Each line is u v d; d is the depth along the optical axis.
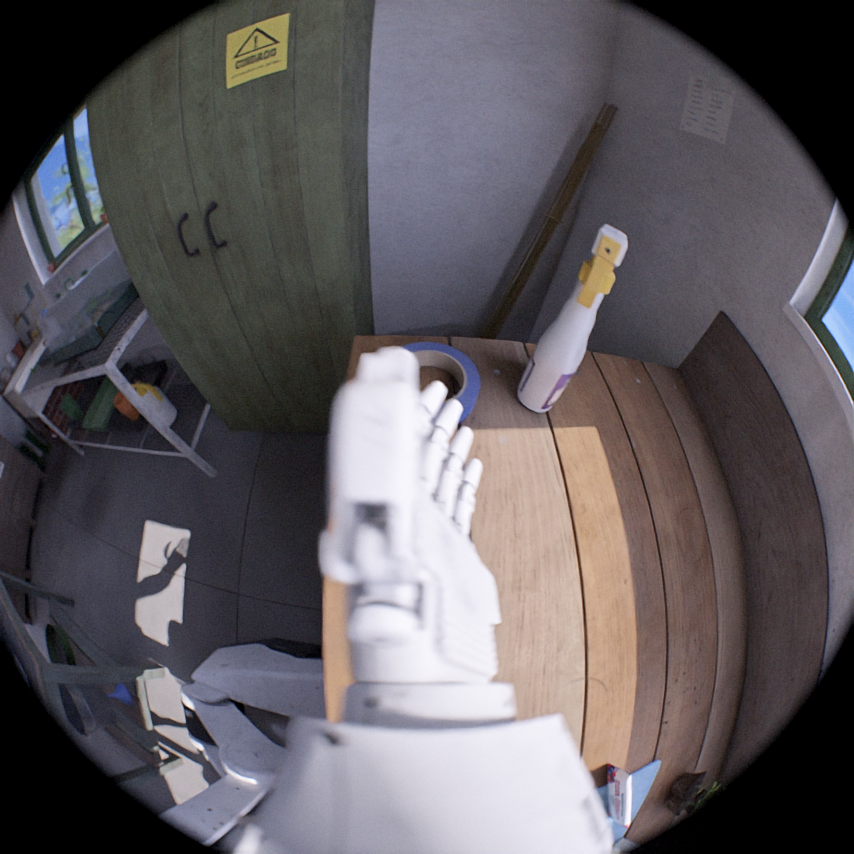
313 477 1.180
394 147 0.573
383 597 0.061
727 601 0.182
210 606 0.807
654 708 0.125
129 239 0.348
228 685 0.415
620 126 0.333
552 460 0.299
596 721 0.135
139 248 0.386
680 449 0.318
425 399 0.174
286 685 0.459
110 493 0.953
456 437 0.199
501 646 0.195
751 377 0.237
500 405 0.334
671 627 0.183
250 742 0.236
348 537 0.053
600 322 0.725
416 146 0.573
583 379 0.372
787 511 0.144
